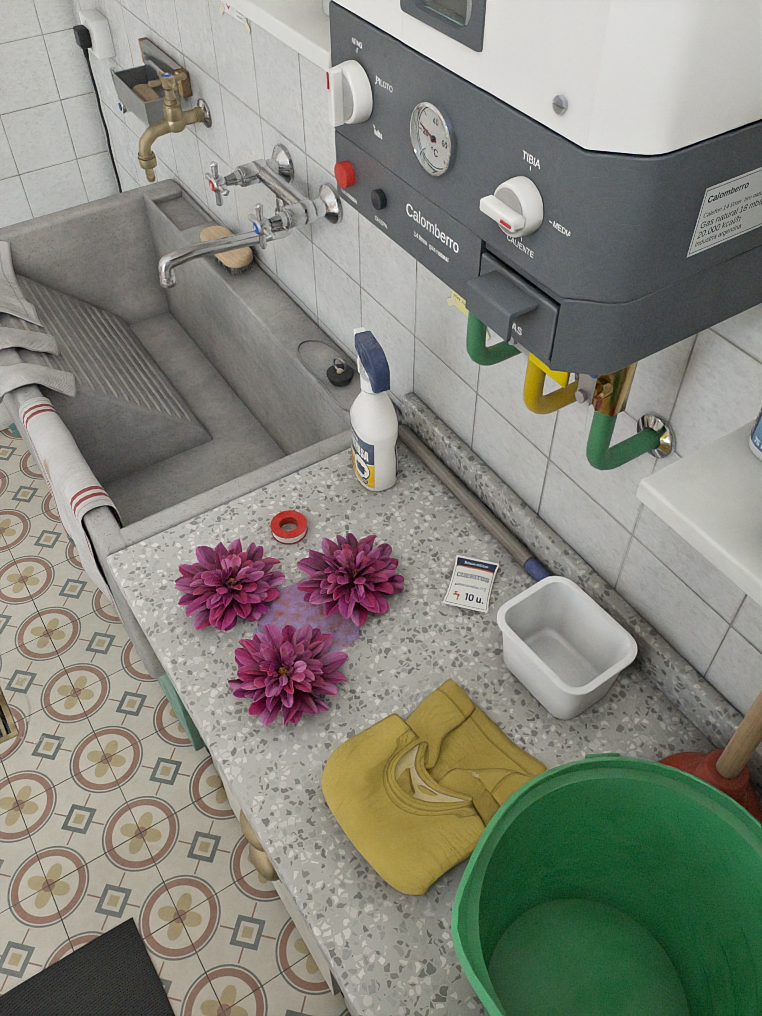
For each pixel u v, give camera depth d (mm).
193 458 1786
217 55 1473
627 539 1044
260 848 1415
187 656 1116
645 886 854
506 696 1076
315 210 1310
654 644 1054
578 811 788
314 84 1234
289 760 1022
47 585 2290
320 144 1292
